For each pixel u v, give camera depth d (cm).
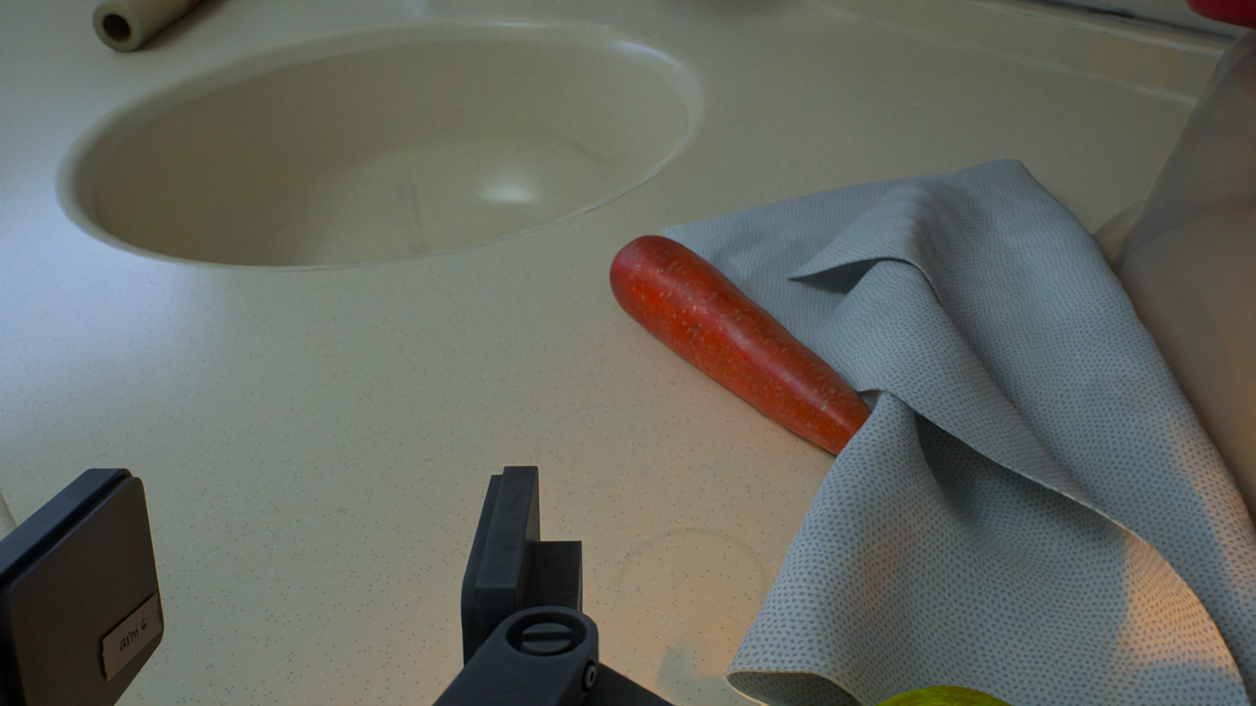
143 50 85.6
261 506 37.8
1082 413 37.1
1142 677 29.0
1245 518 31.8
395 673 31.2
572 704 11.0
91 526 14.4
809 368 37.8
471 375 43.9
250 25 89.7
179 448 41.0
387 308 48.9
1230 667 26.9
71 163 66.5
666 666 30.8
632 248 44.1
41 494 39.2
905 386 34.4
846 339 39.7
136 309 50.3
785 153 60.7
